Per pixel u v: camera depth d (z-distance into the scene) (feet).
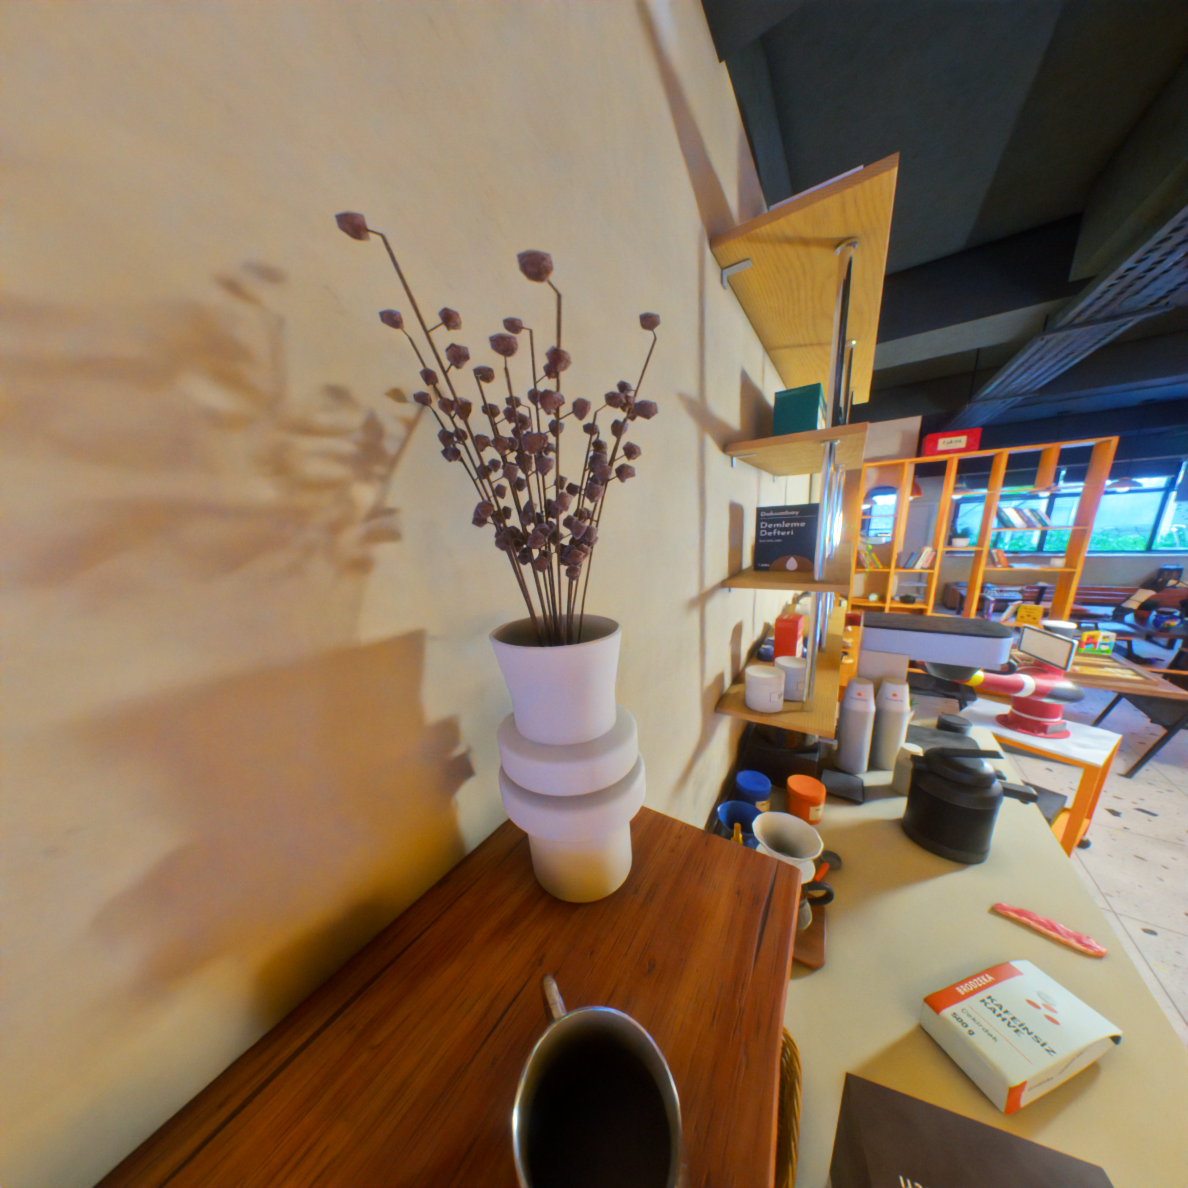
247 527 0.617
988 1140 1.207
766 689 2.949
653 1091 0.587
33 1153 0.497
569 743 0.797
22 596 0.454
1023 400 9.157
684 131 1.778
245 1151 0.566
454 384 0.904
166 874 0.576
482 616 1.036
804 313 2.912
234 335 0.585
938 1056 1.940
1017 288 4.787
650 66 1.488
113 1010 0.543
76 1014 0.516
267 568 0.643
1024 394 7.845
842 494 5.094
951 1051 1.915
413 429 0.831
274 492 0.642
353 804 0.796
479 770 1.077
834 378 2.351
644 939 0.824
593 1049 0.610
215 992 0.636
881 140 3.408
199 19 0.528
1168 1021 2.022
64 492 0.472
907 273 5.259
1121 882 5.076
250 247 0.591
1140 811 6.202
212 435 0.575
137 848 0.549
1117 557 16.402
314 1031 0.700
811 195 1.884
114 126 0.478
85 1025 0.523
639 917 0.871
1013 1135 1.214
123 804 0.534
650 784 2.143
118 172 0.484
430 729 0.933
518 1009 0.716
